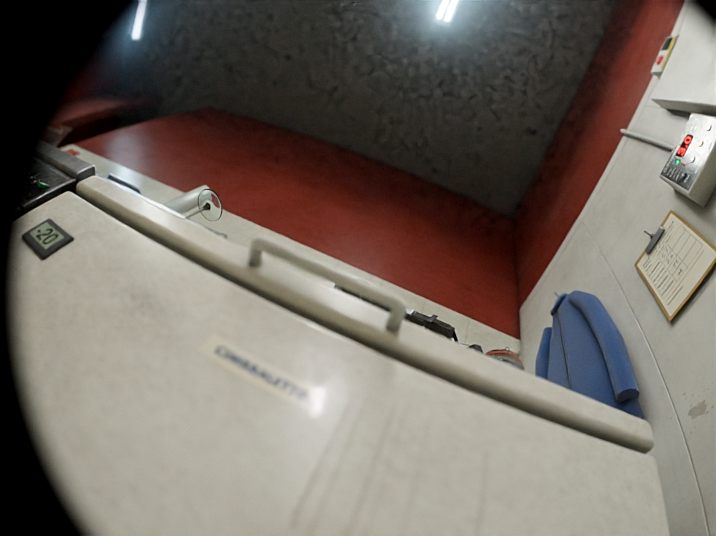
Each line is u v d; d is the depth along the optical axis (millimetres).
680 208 807
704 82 641
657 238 872
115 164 1742
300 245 1770
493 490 291
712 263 608
